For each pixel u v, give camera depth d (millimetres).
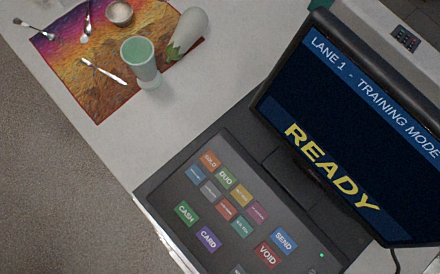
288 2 831
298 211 524
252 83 760
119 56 765
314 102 357
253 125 620
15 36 775
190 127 723
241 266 520
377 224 403
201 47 783
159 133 716
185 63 769
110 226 1468
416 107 267
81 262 1419
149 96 741
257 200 534
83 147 1571
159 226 568
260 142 610
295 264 512
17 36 775
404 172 317
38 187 1507
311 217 573
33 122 1598
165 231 558
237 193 537
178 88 749
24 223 1458
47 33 770
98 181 1526
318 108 358
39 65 754
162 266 1427
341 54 290
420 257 658
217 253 531
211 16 810
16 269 1400
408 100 269
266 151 606
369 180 365
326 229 568
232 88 754
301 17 819
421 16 1869
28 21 788
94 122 718
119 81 743
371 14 830
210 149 556
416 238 362
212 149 556
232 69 768
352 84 301
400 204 349
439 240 335
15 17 790
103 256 1430
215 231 536
